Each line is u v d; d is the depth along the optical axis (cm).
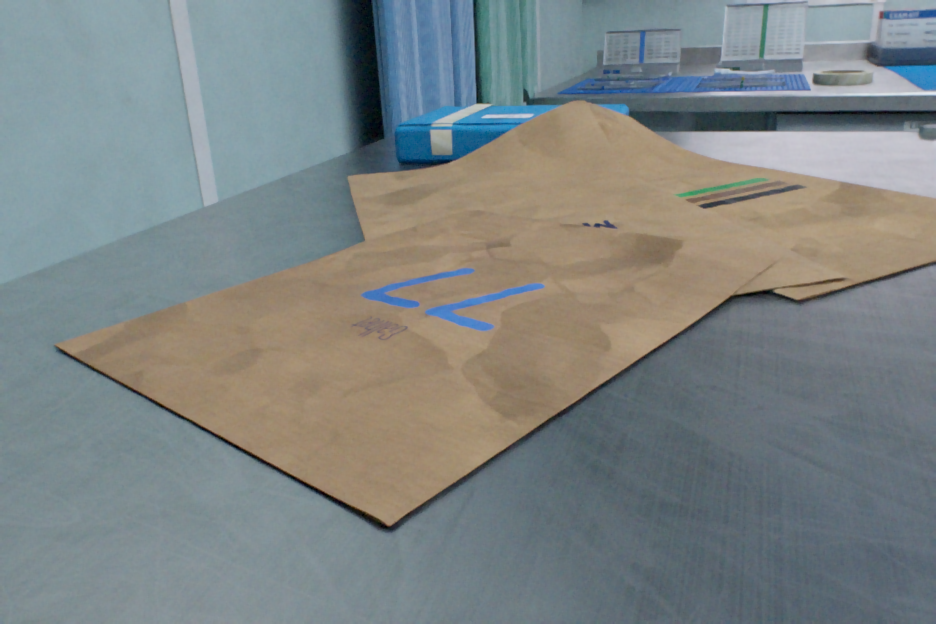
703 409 25.9
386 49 90.3
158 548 20.5
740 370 28.5
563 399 26.7
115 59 62.4
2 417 27.9
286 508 21.8
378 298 36.9
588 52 222.6
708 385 27.5
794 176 57.2
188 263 44.7
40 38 55.7
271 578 19.1
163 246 48.5
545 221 48.2
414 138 69.3
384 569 19.2
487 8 118.4
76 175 59.6
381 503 21.5
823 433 24.1
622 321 32.9
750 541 19.5
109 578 19.4
